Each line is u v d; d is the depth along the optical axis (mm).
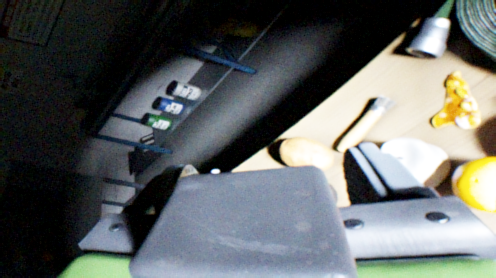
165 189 113
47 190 2736
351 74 1161
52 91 2835
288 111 1512
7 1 2109
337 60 1261
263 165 596
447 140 264
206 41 2183
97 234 84
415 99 320
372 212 51
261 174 55
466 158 236
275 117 1600
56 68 2616
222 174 61
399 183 62
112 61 2488
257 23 1736
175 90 2221
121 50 2393
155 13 1730
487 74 231
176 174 123
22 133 3376
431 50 282
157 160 2932
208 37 2231
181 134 2668
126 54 2106
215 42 2180
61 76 2684
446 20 267
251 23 1726
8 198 2580
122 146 3419
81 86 2610
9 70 2666
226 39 2109
